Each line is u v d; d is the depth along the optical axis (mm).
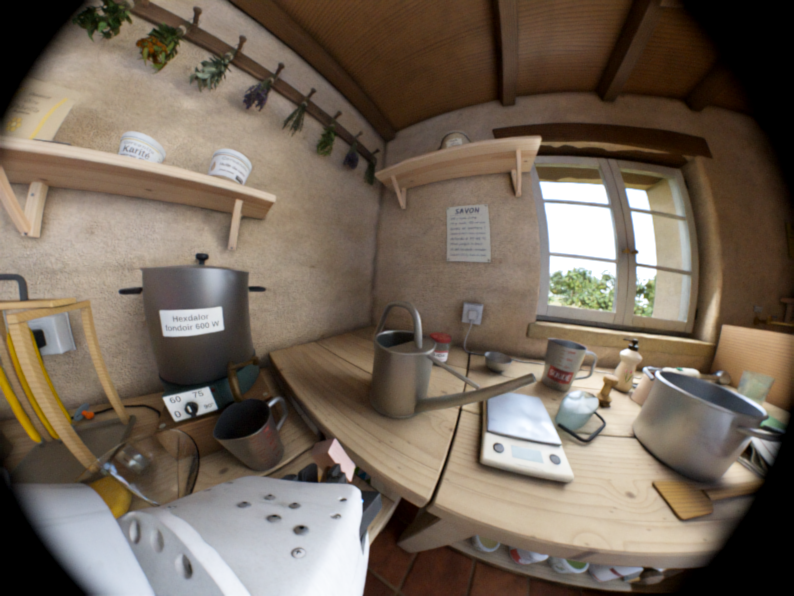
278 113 252
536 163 379
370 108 507
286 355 419
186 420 74
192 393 93
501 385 130
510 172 419
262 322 411
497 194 480
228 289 169
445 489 91
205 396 109
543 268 456
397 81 350
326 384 319
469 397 159
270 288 434
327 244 603
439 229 665
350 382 342
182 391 82
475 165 454
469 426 195
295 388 278
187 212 166
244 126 193
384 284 882
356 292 822
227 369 148
